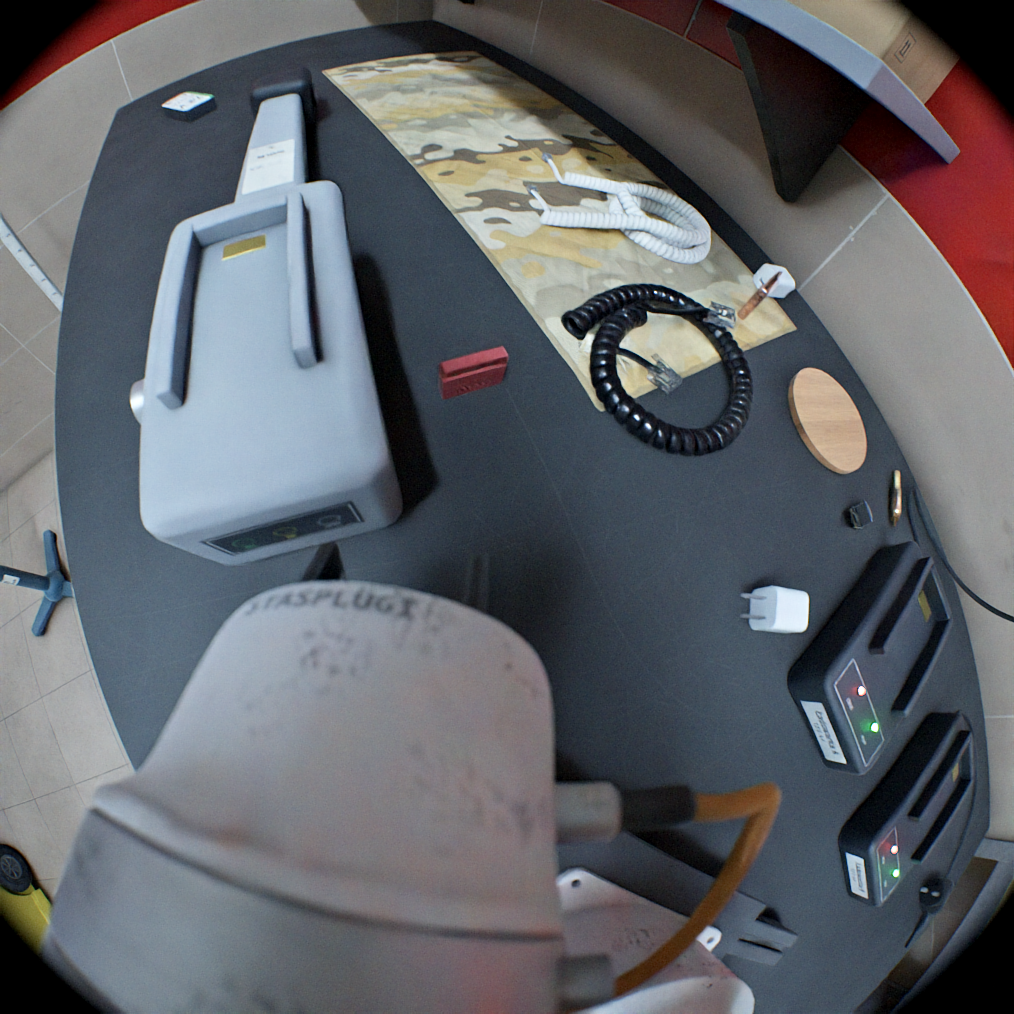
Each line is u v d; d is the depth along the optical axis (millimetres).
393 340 268
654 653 234
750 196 356
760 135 295
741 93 275
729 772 218
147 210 282
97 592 193
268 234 175
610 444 268
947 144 115
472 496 245
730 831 206
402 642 65
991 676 259
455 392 257
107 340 239
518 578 236
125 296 252
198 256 166
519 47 466
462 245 302
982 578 267
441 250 297
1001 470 223
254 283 165
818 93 163
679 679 232
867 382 345
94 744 799
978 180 127
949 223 178
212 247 169
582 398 274
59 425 215
